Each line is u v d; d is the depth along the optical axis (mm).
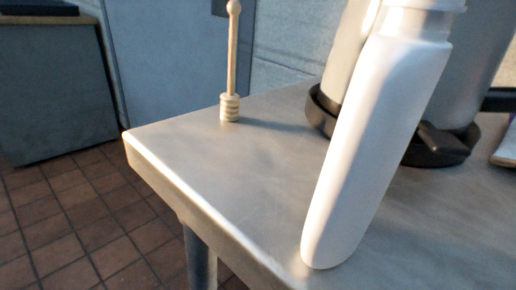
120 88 1521
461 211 183
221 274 1025
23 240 1074
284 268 133
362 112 87
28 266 984
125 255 1056
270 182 191
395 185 202
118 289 940
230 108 261
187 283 982
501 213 185
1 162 1472
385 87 81
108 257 1042
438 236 161
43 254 1029
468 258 149
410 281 133
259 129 260
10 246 1047
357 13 222
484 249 155
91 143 1651
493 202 195
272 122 276
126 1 1103
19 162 1419
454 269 142
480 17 179
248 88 765
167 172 192
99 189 1361
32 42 1246
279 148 233
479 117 347
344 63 238
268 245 144
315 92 316
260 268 139
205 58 859
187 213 187
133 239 1123
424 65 79
